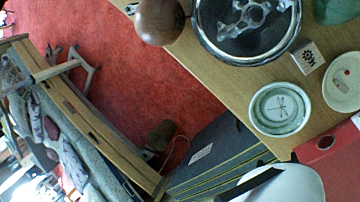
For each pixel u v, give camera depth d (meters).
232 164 0.671
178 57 0.280
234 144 0.728
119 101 1.646
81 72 1.672
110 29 1.290
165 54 1.228
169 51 0.281
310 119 0.244
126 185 1.214
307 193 0.084
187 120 1.443
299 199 0.082
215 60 0.260
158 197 1.231
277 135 0.255
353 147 0.185
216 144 0.901
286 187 0.093
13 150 1.078
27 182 3.834
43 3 1.428
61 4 1.346
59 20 1.452
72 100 1.275
